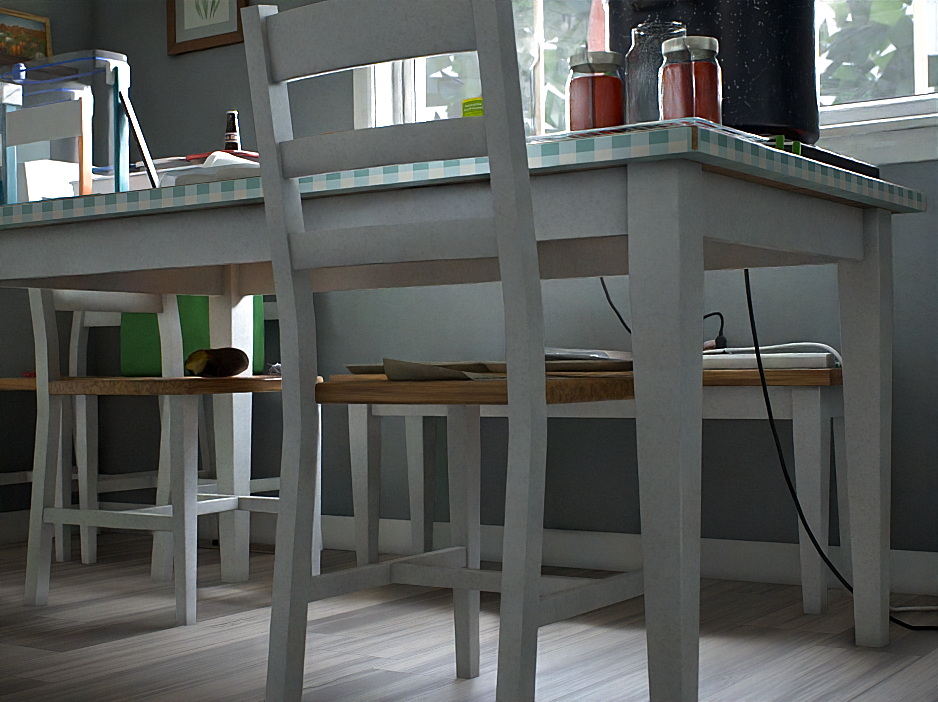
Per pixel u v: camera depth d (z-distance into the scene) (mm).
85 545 3499
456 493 2156
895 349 2882
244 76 3885
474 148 1636
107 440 4196
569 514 3311
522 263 1623
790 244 2069
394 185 1911
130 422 4141
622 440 3233
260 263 3115
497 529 3413
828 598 2815
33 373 3657
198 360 2757
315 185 1967
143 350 3525
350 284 2973
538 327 1650
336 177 1946
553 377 1856
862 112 3001
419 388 1754
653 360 1730
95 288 2845
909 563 2855
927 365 2846
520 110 1626
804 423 2646
